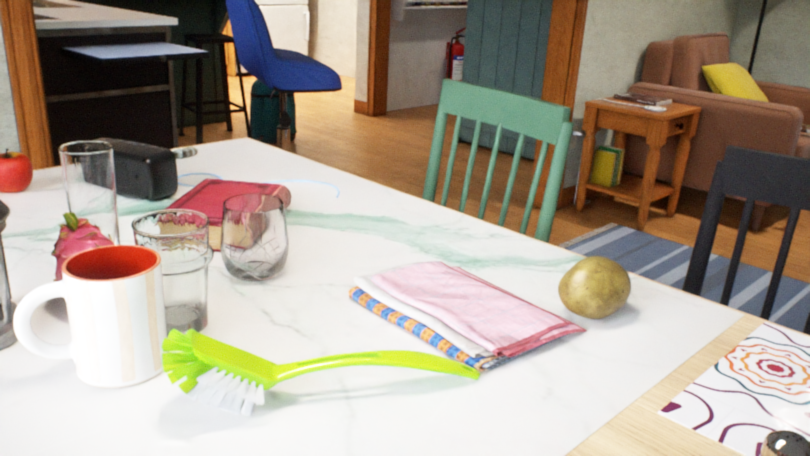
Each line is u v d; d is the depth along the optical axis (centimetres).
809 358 77.1
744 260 304.6
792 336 81.6
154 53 211.0
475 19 447.9
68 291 63.1
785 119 316.1
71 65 216.7
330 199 119.6
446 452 59.4
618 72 361.9
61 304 80.4
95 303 62.3
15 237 97.9
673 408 67.0
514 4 425.1
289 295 85.3
